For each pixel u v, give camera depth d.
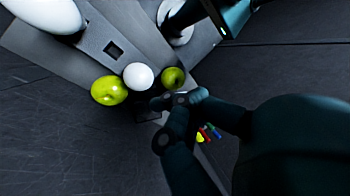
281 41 0.645
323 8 0.588
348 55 0.374
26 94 0.113
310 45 0.508
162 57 0.246
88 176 0.106
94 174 0.112
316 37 0.511
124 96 0.198
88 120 0.159
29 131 0.094
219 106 0.063
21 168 0.074
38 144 0.093
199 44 1.198
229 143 0.483
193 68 1.294
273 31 0.768
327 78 0.381
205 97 0.073
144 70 0.145
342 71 0.360
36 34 0.136
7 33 0.122
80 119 0.149
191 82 0.334
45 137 0.101
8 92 0.100
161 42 0.226
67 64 0.170
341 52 0.397
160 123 0.371
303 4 0.729
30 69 0.137
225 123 0.057
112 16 0.166
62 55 0.161
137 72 0.137
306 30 0.578
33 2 0.068
